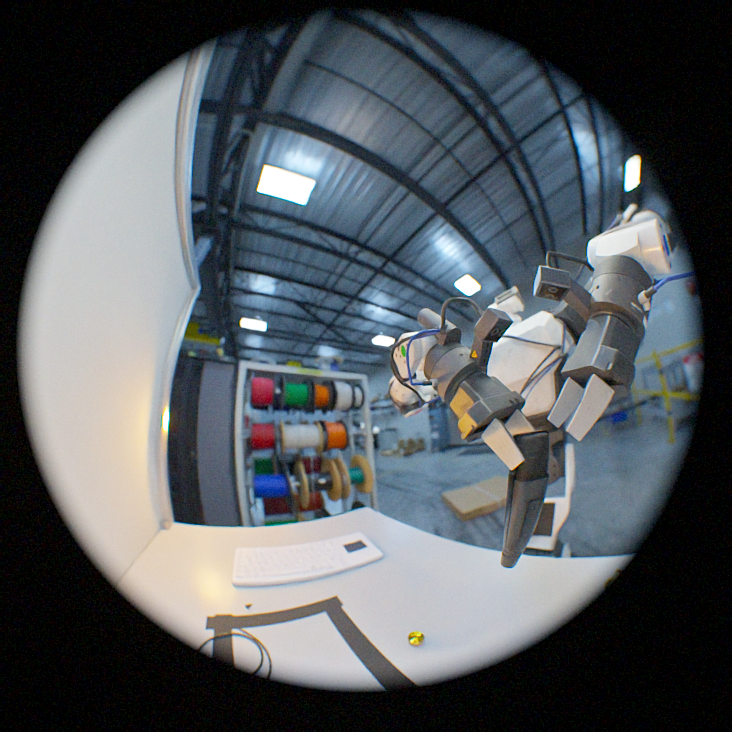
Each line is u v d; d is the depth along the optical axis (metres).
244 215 2.127
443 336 0.273
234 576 0.138
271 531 0.380
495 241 2.844
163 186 0.157
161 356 0.378
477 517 1.107
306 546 0.306
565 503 0.170
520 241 2.684
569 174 0.951
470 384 0.208
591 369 0.085
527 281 3.501
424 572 0.200
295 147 1.359
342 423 1.448
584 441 1.367
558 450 0.267
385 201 2.238
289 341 6.589
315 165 1.677
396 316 5.611
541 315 0.340
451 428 5.055
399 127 1.208
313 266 3.242
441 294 4.619
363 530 0.430
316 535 0.394
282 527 0.418
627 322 0.058
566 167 0.880
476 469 2.467
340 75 0.504
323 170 1.759
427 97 0.765
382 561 0.264
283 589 0.149
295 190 1.518
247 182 1.663
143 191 0.112
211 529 0.287
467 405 0.198
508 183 1.628
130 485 0.137
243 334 5.694
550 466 0.256
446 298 4.801
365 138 1.353
